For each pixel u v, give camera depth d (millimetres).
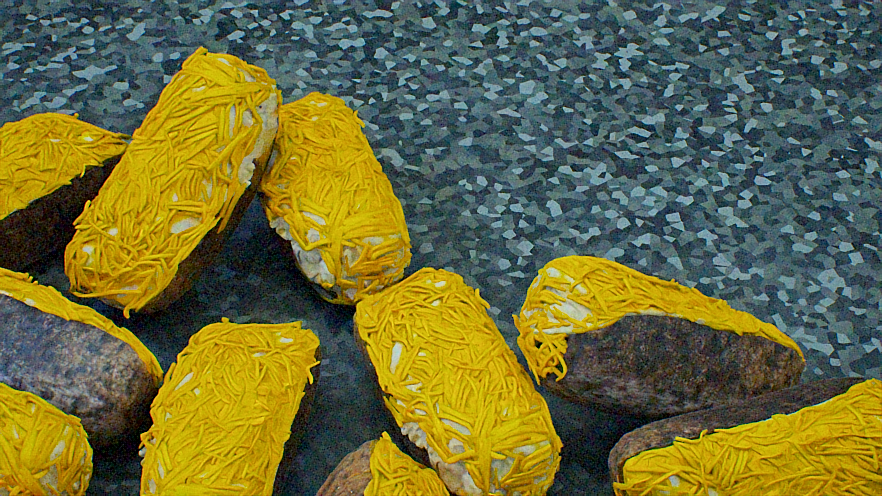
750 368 823
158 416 802
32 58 1044
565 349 793
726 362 818
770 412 792
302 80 1030
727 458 776
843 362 886
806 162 983
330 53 1046
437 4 1077
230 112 868
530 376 881
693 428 786
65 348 821
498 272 928
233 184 869
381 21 1066
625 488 777
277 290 920
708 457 776
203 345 826
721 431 780
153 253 871
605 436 855
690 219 953
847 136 997
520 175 977
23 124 930
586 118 1008
